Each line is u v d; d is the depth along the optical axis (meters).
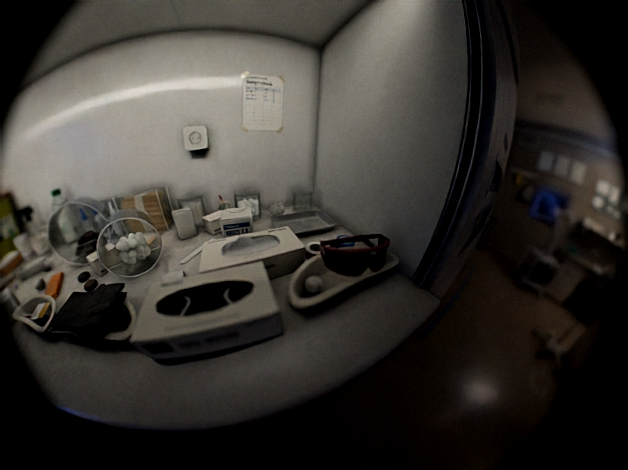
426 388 0.549
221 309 0.150
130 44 0.165
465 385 0.468
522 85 0.527
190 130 0.379
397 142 0.275
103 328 0.087
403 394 0.554
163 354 0.107
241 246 0.271
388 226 0.335
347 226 0.491
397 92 0.240
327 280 0.288
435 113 0.188
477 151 0.152
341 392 0.622
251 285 0.206
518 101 0.773
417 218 0.263
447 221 0.214
